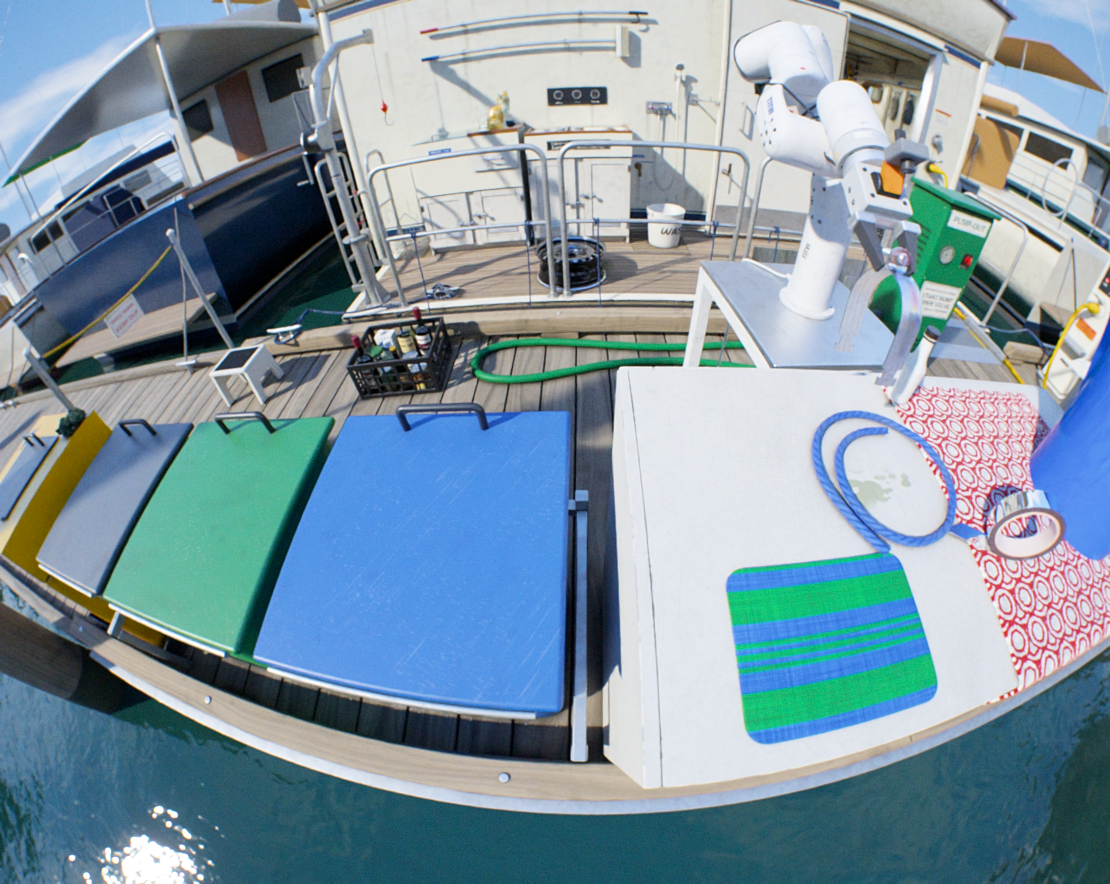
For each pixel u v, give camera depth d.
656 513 0.401
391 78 2.128
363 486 0.588
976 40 1.238
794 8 1.517
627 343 1.876
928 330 0.398
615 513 0.617
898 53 1.893
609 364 1.784
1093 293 1.144
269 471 0.617
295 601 0.459
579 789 0.684
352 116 2.311
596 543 1.243
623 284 2.352
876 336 0.678
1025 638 0.236
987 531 0.313
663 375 0.543
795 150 0.405
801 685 0.271
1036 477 0.352
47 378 0.791
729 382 0.529
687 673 0.294
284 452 0.646
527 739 0.864
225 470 0.622
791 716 0.255
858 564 0.338
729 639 0.310
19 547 0.448
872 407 0.485
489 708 0.385
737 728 0.258
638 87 2.216
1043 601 0.253
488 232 2.727
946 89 1.668
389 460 0.621
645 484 0.426
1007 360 1.801
